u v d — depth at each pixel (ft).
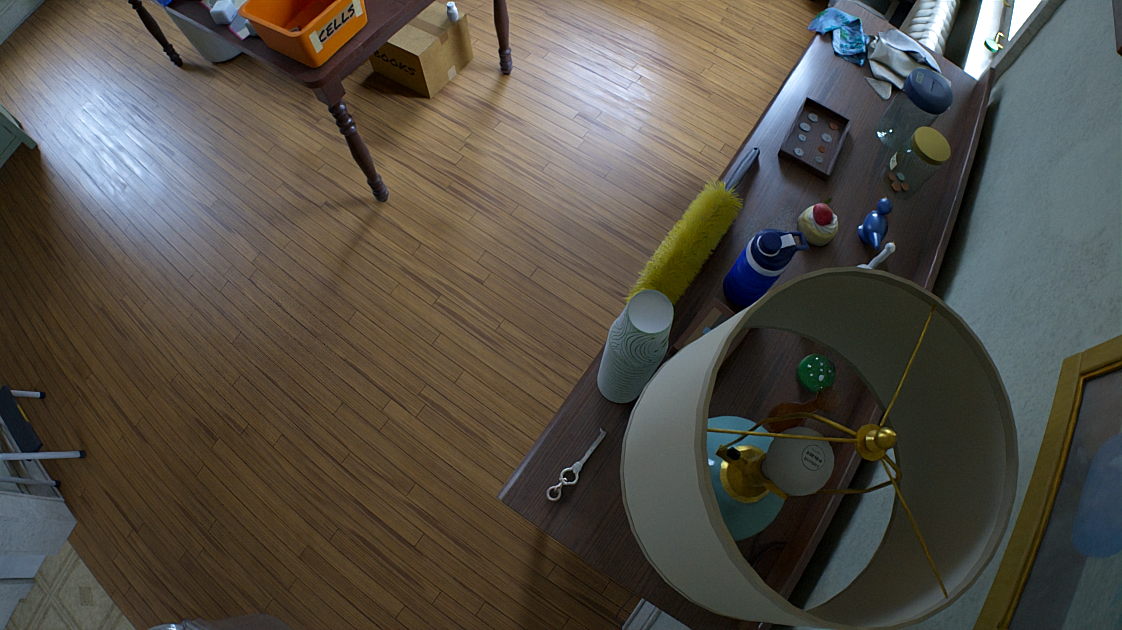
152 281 6.461
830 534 2.732
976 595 1.413
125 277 6.482
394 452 5.797
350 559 5.397
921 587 1.253
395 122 7.279
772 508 2.192
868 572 1.689
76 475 5.547
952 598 1.041
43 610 4.913
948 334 1.357
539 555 5.460
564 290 6.446
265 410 5.919
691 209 3.370
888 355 1.713
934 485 1.560
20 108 7.746
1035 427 1.604
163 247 6.635
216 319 6.287
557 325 6.302
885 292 1.415
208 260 6.564
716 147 7.172
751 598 1.194
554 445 2.951
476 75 7.570
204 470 5.658
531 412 5.967
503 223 6.737
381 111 7.351
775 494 2.177
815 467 1.516
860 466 2.905
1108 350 1.313
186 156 7.153
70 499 5.437
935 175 3.604
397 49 6.755
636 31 7.917
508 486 2.891
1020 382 1.840
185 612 5.090
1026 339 1.944
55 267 6.542
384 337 6.234
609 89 7.489
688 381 1.400
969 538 1.223
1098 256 1.658
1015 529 1.345
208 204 6.857
